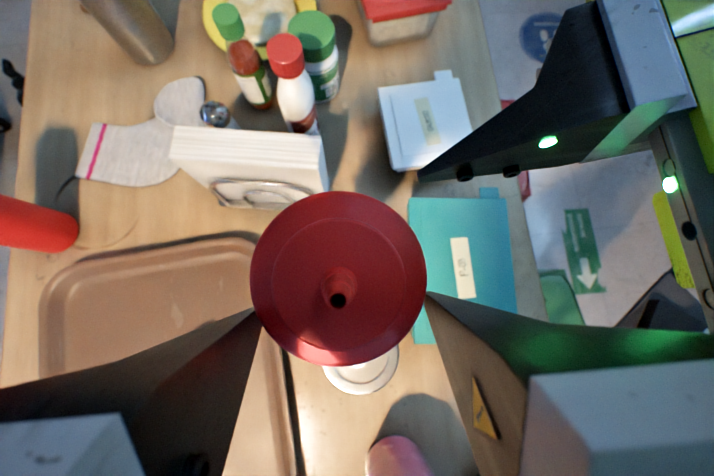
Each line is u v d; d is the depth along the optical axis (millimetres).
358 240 82
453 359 76
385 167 440
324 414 378
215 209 420
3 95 1228
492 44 1353
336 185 432
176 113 433
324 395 382
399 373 390
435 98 410
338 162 439
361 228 82
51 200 414
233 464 362
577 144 100
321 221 81
